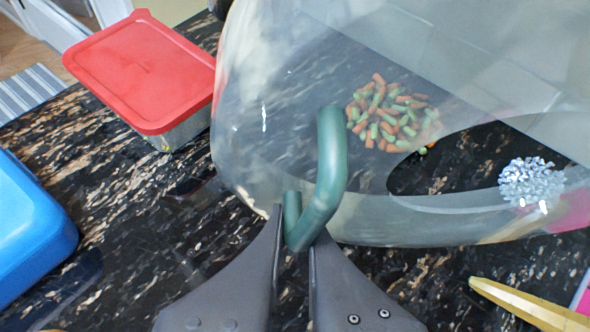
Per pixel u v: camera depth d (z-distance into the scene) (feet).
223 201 1.478
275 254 0.544
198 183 1.519
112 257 1.350
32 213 1.178
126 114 1.399
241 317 0.433
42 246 1.198
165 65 1.555
